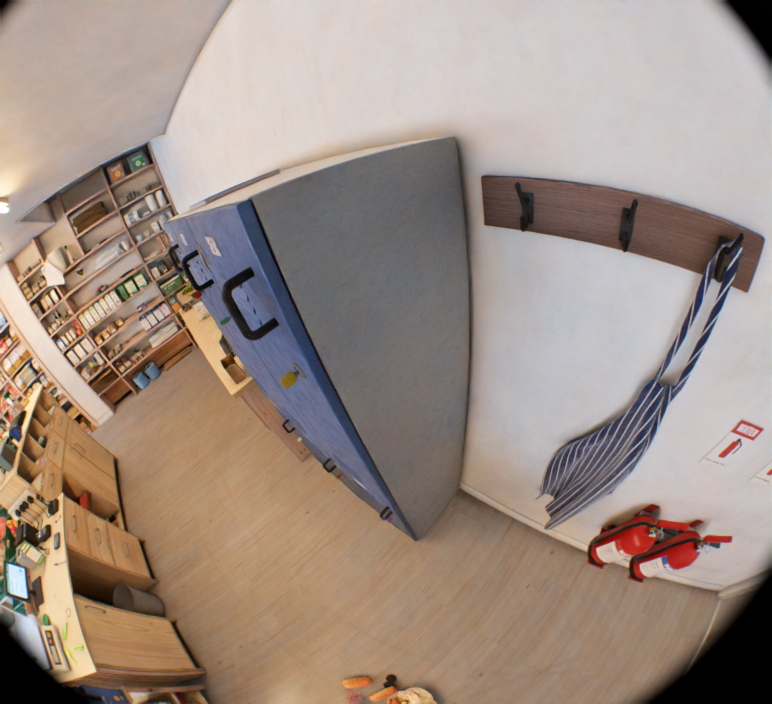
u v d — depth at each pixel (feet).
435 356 1.907
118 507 4.766
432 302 1.664
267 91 2.208
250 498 5.383
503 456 3.098
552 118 0.998
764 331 0.429
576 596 2.186
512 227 1.508
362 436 1.524
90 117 2.193
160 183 8.807
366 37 1.292
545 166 1.192
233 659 2.098
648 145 0.704
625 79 0.587
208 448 6.784
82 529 2.567
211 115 3.222
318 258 0.984
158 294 10.142
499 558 3.369
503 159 1.342
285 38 1.624
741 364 0.614
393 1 0.996
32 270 5.365
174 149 5.427
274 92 2.162
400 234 1.275
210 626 2.685
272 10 1.441
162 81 2.662
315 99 1.936
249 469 6.066
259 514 5.022
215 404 8.244
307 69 1.757
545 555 3.087
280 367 1.597
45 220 4.802
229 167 3.772
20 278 4.802
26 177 1.986
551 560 2.962
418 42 1.144
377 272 1.233
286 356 1.290
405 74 1.355
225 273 1.269
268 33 1.665
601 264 1.246
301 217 0.883
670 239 0.813
